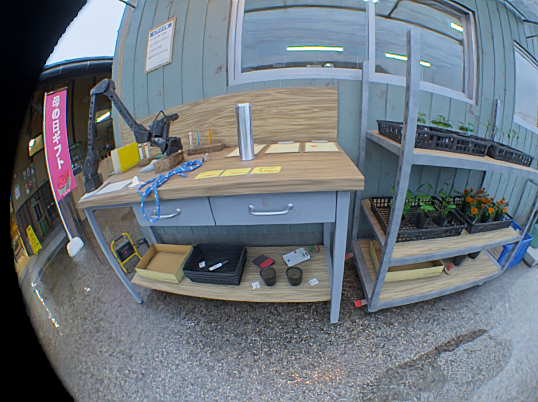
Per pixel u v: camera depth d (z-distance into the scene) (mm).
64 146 723
